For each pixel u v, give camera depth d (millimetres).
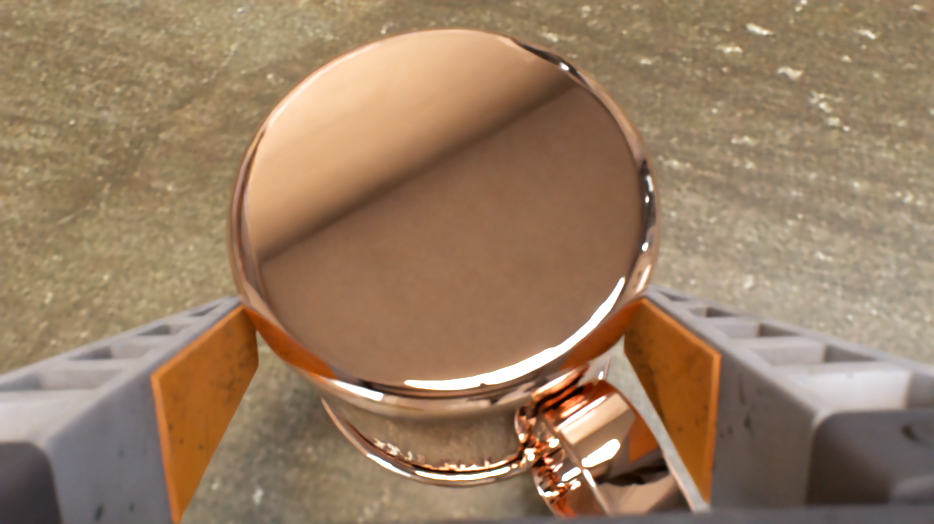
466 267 123
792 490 75
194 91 251
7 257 227
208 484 196
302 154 133
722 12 258
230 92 250
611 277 121
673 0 261
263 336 123
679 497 113
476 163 131
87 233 229
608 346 120
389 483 195
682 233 222
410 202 128
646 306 125
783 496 77
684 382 105
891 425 67
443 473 190
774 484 79
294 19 263
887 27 252
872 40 250
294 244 126
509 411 118
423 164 132
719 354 94
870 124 236
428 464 181
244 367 130
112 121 247
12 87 254
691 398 103
